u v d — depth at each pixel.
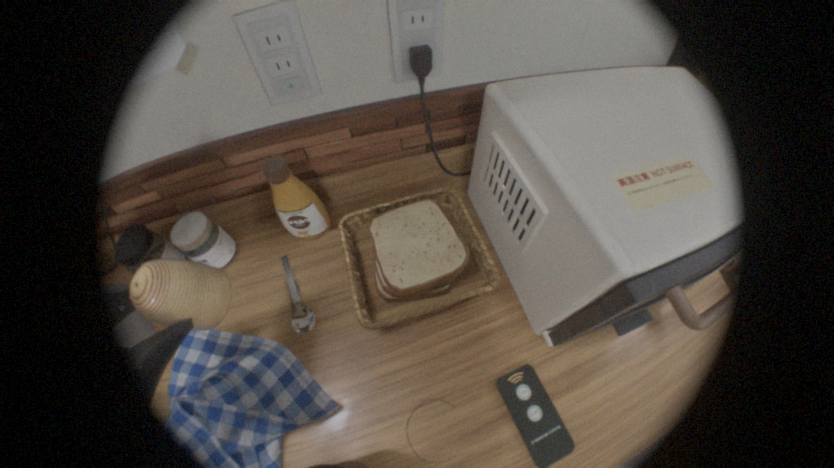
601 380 0.329
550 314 0.295
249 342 0.367
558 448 0.285
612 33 0.399
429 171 0.506
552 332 0.305
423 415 0.319
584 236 0.214
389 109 0.406
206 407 0.294
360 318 0.341
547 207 0.254
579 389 0.325
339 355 0.359
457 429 0.310
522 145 0.269
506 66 0.412
